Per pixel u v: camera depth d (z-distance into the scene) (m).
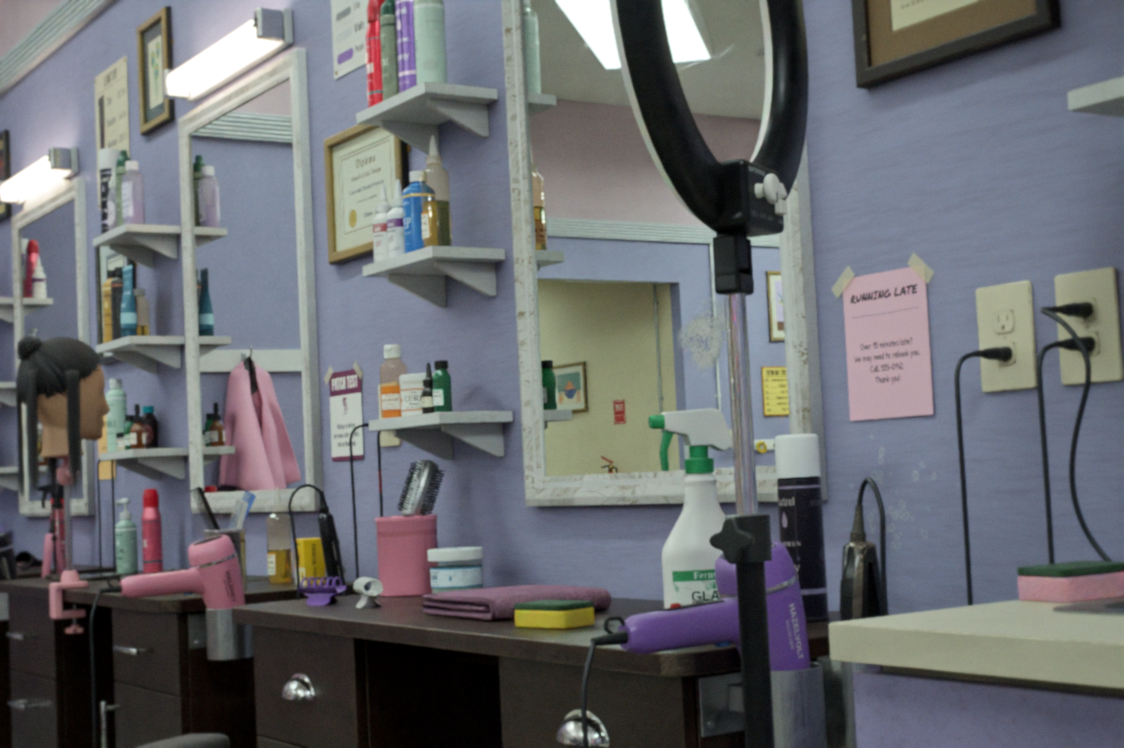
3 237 5.719
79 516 5.004
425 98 2.887
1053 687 1.280
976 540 1.993
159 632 3.236
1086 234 1.854
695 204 1.342
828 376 2.211
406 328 3.222
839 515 2.194
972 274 1.996
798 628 1.754
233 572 3.088
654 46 1.264
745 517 1.378
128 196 4.196
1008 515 1.951
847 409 2.180
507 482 2.907
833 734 1.824
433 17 2.881
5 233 5.697
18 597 4.092
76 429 3.631
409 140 3.069
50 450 3.655
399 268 2.953
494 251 2.893
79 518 5.004
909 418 2.086
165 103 4.294
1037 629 1.299
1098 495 1.842
